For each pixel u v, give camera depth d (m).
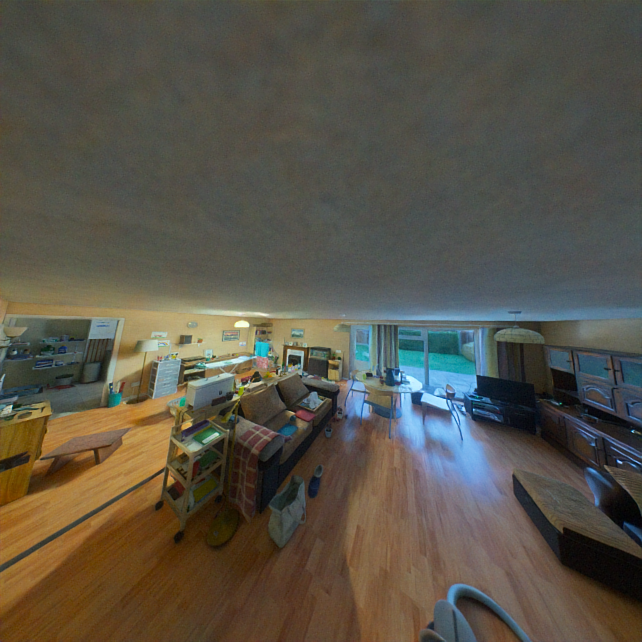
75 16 0.094
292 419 1.968
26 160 0.183
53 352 3.519
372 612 0.859
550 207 0.229
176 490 1.344
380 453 1.936
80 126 0.149
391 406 2.343
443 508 1.366
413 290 0.769
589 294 0.740
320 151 0.164
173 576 0.959
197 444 1.313
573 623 0.845
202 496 1.293
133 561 1.014
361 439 2.164
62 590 0.898
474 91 0.119
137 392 3.142
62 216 0.284
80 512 1.259
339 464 1.765
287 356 5.623
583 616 0.867
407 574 0.995
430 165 0.175
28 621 0.804
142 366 3.207
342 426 2.429
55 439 1.998
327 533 1.179
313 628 0.809
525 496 1.334
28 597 0.873
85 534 1.133
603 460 1.615
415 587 0.946
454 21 0.092
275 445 1.367
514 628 0.814
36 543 1.080
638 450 1.379
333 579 0.967
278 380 2.745
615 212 0.234
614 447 1.531
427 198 0.219
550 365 2.316
